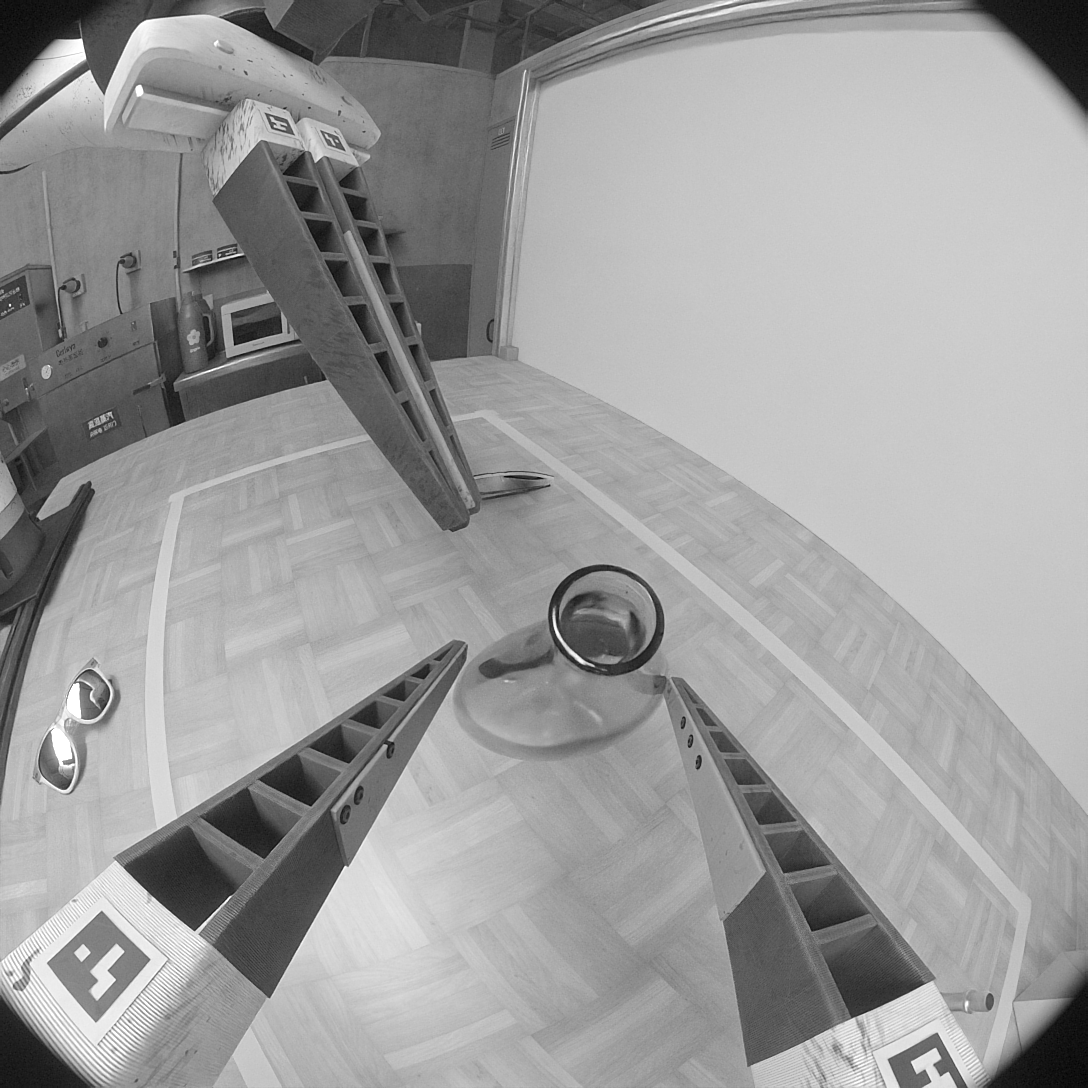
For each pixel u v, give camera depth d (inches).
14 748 4.18
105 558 12.92
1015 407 7.99
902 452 14.65
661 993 4.95
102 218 23.31
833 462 18.55
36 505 40.16
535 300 35.38
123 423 40.66
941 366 11.04
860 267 12.49
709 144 14.95
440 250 76.63
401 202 63.49
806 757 10.30
